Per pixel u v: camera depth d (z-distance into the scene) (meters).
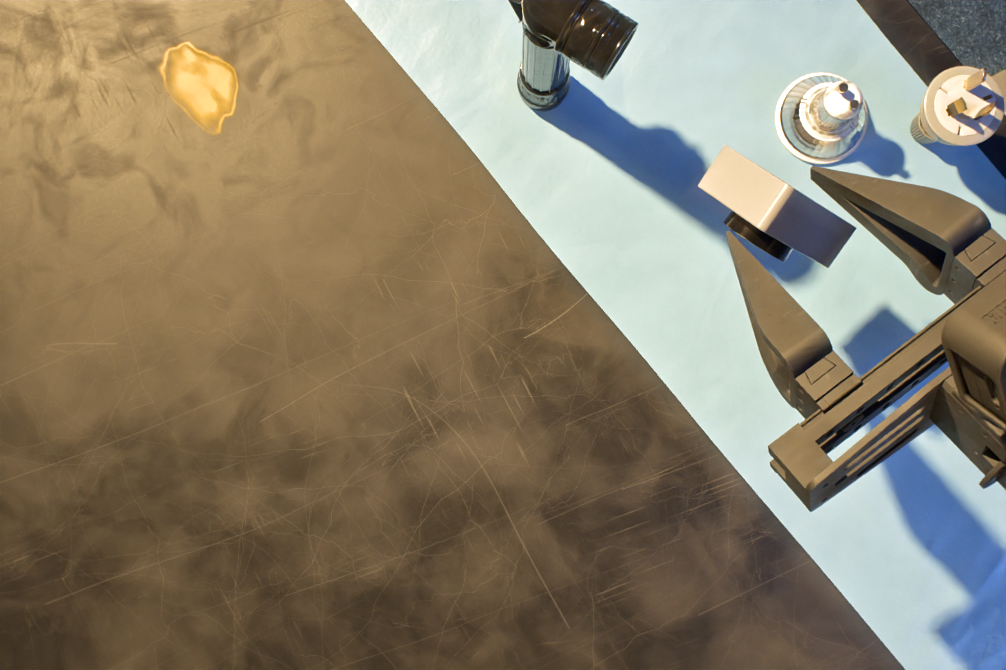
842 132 0.589
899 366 0.436
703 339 0.605
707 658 0.600
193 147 0.612
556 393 0.606
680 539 0.602
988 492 0.601
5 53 0.615
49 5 0.616
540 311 0.607
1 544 0.606
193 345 0.608
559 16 0.463
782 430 0.603
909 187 0.462
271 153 0.612
